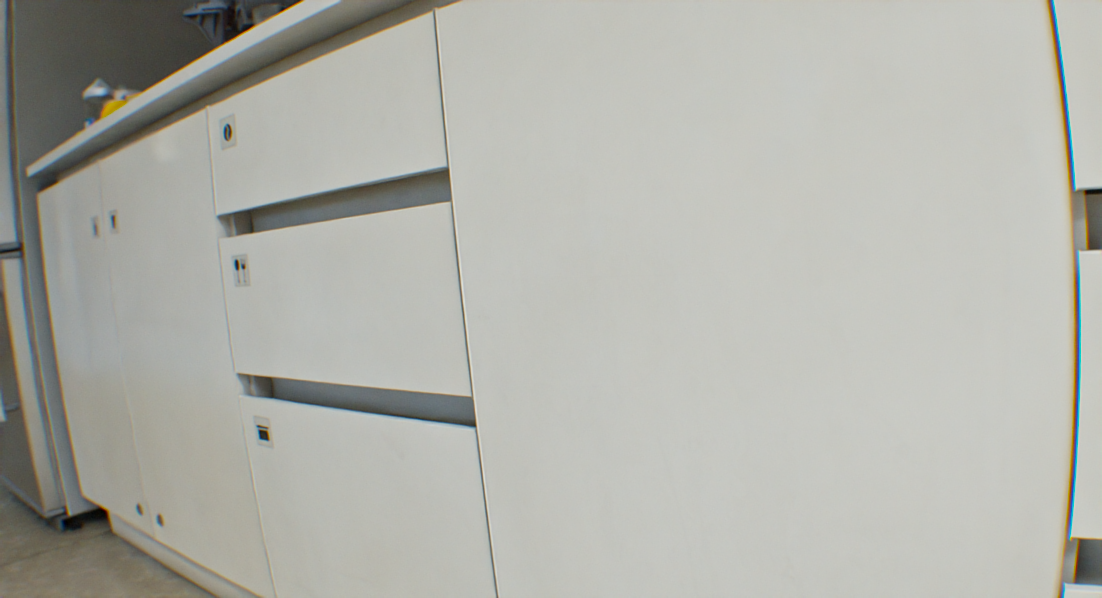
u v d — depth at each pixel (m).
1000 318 0.410
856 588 0.485
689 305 0.544
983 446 0.424
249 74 0.950
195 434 1.074
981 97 0.401
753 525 0.531
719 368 0.535
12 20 1.454
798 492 0.507
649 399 0.574
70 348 1.434
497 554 0.699
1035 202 0.390
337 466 0.842
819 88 0.464
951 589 0.442
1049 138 0.379
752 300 0.513
